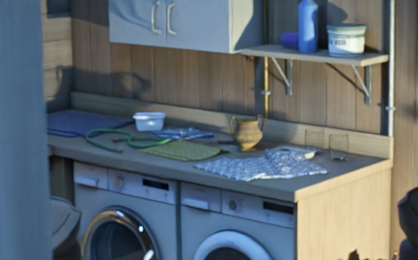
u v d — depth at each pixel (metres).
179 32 4.824
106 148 4.719
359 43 4.367
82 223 4.882
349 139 4.589
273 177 4.201
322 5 4.594
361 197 4.353
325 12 4.590
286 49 4.608
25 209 0.834
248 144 4.614
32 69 0.823
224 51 4.676
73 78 5.661
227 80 4.995
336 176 4.201
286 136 4.801
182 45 4.825
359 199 4.344
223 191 4.331
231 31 4.651
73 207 3.264
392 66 4.402
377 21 4.432
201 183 4.277
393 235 4.550
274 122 4.831
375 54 4.427
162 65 5.240
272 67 4.820
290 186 4.063
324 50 4.563
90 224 4.778
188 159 4.494
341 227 4.269
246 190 4.135
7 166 0.816
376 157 4.504
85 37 5.554
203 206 4.378
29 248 0.842
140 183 4.596
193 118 5.136
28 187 0.834
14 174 0.822
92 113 5.550
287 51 4.545
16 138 0.819
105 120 5.299
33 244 0.844
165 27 4.873
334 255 4.255
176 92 5.209
